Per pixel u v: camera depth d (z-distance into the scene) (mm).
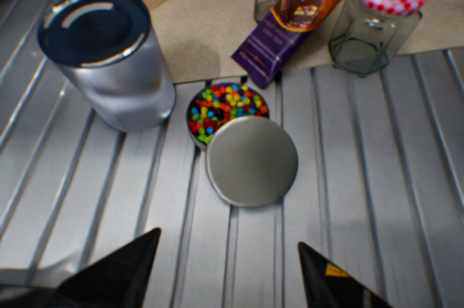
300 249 145
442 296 247
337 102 348
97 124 336
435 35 398
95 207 287
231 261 272
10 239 272
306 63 375
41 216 283
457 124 331
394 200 288
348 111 342
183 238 283
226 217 281
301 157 312
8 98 355
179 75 367
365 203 299
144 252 120
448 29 403
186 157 314
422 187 294
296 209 284
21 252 267
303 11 320
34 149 320
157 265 260
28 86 364
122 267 108
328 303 107
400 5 275
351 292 111
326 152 315
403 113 340
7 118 341
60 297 88
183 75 367
